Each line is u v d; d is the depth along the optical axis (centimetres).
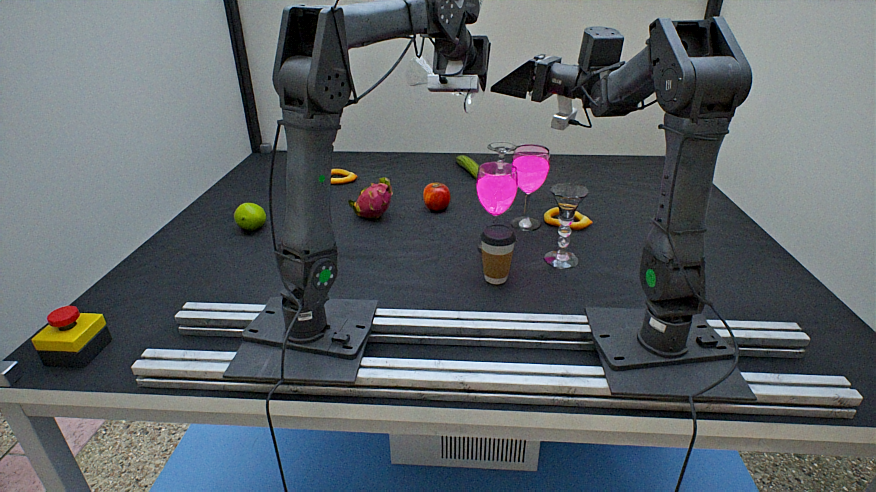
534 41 148.5
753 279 98.0
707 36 63.0
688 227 65.0
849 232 90.0
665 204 65.7
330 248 72.1
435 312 82.9
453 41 80.3
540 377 69.6
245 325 82.5
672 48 59.2
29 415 78.1
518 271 101.3
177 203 125.7
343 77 63.5
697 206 64.1
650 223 119.6
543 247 109.8
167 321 87.8
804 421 67.5
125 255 107.1
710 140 60.1
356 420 73.8
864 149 87.0
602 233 115.3
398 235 115.2
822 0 98.4
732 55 59.4
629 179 144.2
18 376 75.5
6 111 79.0
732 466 119.6
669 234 64.8
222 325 83.7
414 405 70.5
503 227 95.5
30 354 80.5
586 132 160.0
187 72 128.8
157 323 87.3
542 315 82.0
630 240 112.3
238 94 157.0
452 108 159.2
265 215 117.8
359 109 161.3
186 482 117.0
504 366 71.6
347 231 117.2
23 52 81.8
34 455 82.6
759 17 120.0
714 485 115.3
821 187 97.4
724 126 60.1
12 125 80.1
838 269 92.5
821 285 96.0
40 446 81.4
